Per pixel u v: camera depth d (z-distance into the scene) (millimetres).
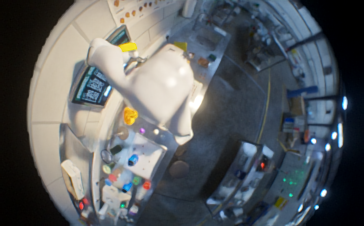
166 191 1609
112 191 541
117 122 701
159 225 1435
